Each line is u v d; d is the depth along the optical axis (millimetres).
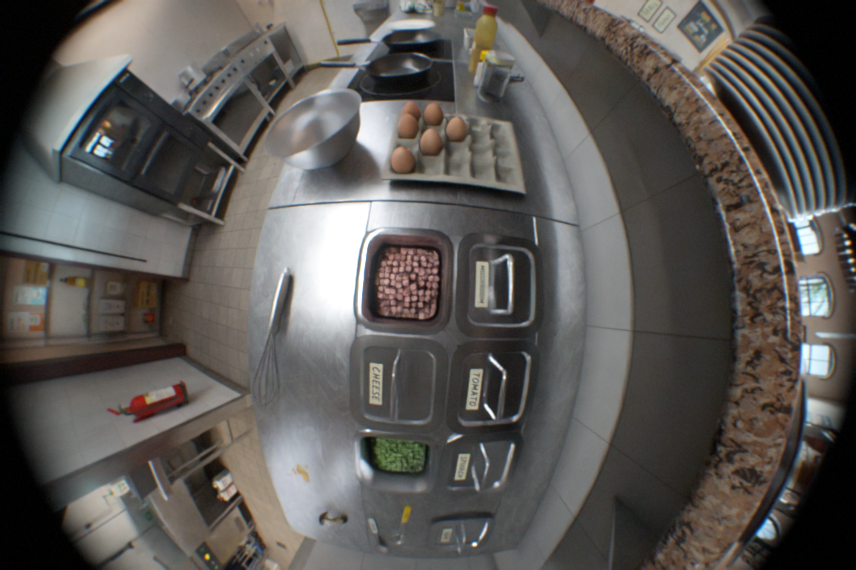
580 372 253
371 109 319
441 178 269
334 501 213
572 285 272
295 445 231
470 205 288
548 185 296
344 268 272
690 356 78
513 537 193
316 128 280
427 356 260
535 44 252
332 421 241
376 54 370
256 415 235
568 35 143
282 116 215
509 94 336
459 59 363
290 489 211
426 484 230
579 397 242
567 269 275
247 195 1270
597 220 241
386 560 223
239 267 1181
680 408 71
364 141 304
